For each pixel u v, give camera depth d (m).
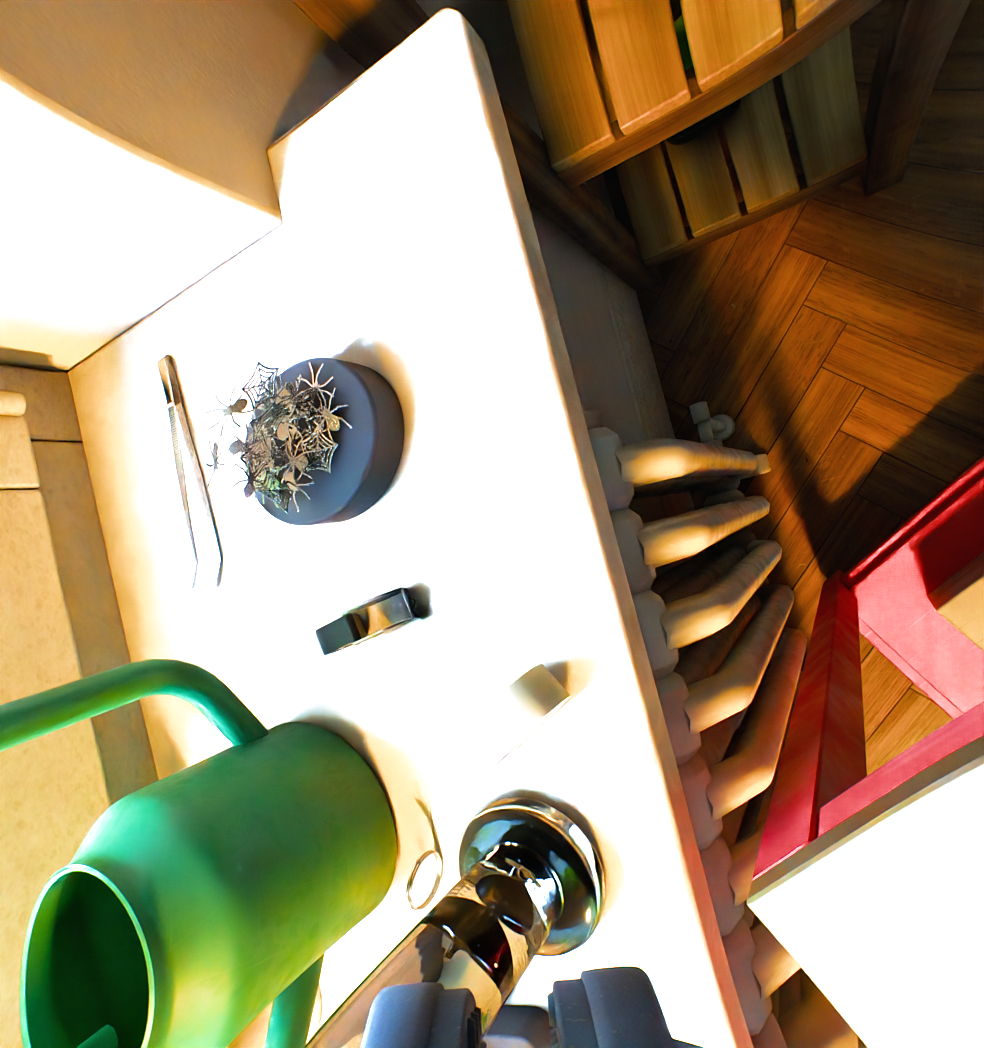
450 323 0.326
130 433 0.459
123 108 0.304
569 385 0.314
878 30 0.922
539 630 0.316
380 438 0.326
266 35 0.412
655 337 1.092
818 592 1.003
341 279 0.357
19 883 0.382
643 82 0.617
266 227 0.383
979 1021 0.225
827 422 0.979
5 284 0.376
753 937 0.453
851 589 0.847
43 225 0.334
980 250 0.878
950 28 0.646
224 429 0.412
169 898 0.272
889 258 0.923
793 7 0.567
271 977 0.291
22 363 0.471
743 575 0.575
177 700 0.457
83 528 0.478
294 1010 0.339
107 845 0.289
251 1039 0.386
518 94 0.847
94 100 0.293
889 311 0.928
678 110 0.624
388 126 0.335
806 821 0.275
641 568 0.446
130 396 0.456
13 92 0.268
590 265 0.940
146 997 0.332
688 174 0.914
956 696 0.800
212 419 0.416
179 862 0.279
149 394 0.446
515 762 0.328
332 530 0.375
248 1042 0.384
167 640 0.457
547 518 0.309
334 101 0.350
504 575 0.323
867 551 0.966
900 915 0.230
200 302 0.414
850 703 0.445
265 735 0.376
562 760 0.315
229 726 0.362
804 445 0.997
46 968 0.306
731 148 0.885
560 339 0.319
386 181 0.338
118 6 0.321
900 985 0.232
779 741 0.516
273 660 0.407
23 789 0.391
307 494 0.348
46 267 0.367
